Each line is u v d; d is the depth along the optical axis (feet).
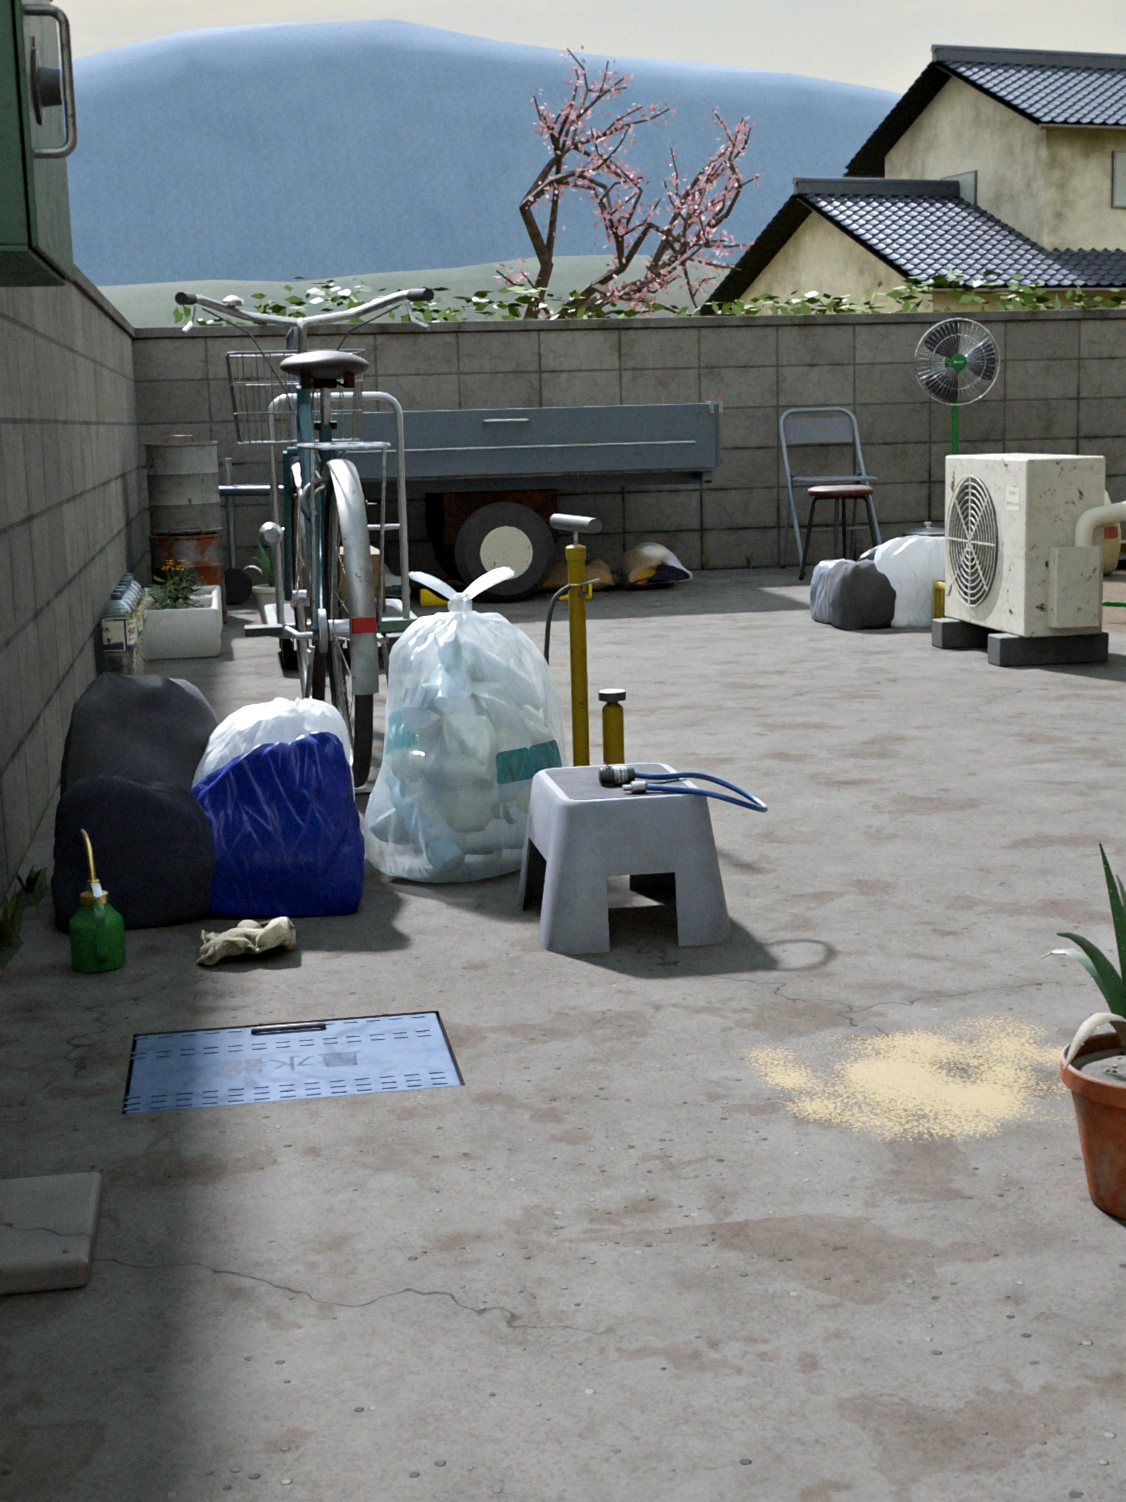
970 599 20.010
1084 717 15.772
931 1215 6.141
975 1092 7.218
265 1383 5.183
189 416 29.914
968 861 10.899
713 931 9.357
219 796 9.950
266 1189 6.498
